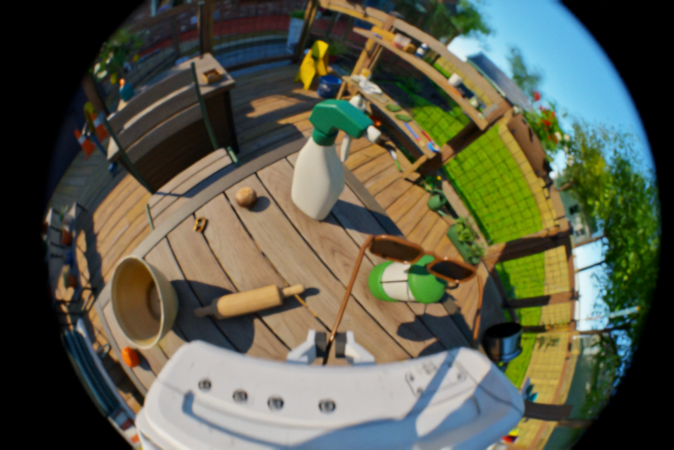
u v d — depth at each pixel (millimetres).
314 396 57
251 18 2367
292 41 2126
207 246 287
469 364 70
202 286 260
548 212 6519
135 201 643
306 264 358
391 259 192
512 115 739
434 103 3958
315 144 217
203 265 273
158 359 149
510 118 767
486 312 1583
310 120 190
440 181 1618
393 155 1662
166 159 584
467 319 1430
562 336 2100
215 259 288
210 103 573
